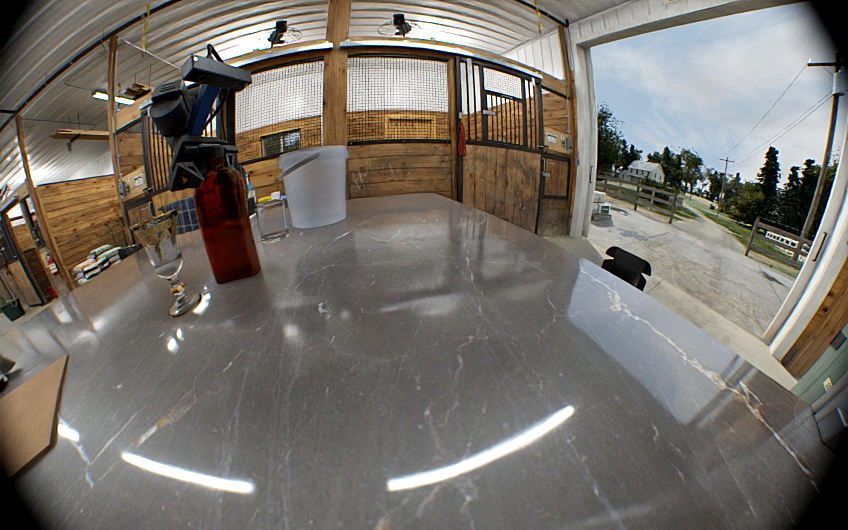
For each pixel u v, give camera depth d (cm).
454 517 6.0
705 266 184.4
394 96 485.1
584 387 12.4
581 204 285.5
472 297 25.5
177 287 19.4
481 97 205.0
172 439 6.0
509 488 7.1
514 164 245.9
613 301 21.8
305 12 167.0
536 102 227.7
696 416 5.4
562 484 6.4
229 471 6.2
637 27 86.8
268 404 11.8
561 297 24.1
